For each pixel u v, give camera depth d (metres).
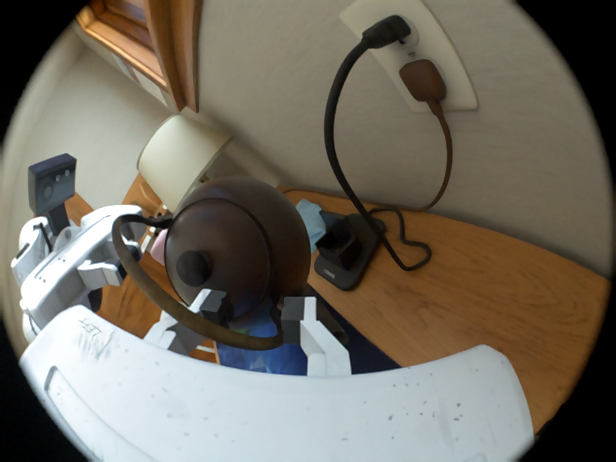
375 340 0.201
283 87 0.229
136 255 0.134
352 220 0.328
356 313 0.242
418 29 0.064
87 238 0.113
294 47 0.148
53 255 0.075
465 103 0.092
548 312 0.064
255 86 0.259
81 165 0.582
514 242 0.129
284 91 0.237
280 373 0.258
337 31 0.106
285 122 0.324
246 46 0.172
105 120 0.596
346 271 0.280
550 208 0.076
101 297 0.207
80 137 0.520
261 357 0.305
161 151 0.381
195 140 0.415
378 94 0.154
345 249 0.265
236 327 0.137
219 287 0.107
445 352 0.136
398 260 0.195
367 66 0.130
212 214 0.111
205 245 0.106
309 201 0.505
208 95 0.382
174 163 0.397
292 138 0.369
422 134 0.162
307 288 0.153
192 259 0.094
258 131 0.437
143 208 0.861
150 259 0.944
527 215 0.112
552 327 0.052
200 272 0.095
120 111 0.635
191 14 0.108
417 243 0.228
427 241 0.224
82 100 0.428
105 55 0.322
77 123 0.469
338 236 0.308
